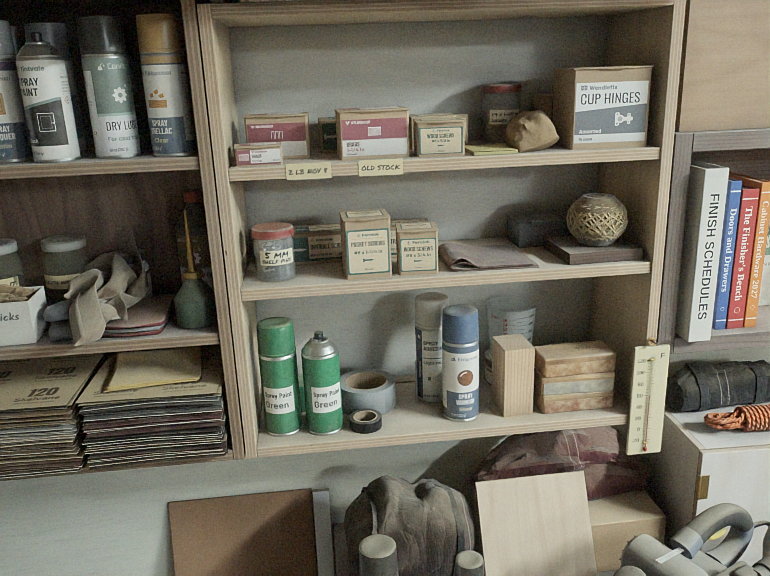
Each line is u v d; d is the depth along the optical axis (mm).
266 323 1196
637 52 1182
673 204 1153
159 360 1248
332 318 1400
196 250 1241
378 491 1333
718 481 1285
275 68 1248
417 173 1334
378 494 1328
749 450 1271
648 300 1204
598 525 1335
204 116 1026
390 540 1168
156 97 1030
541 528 1312
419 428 1241
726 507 1160
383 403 1288
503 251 1261
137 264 1254
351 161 1089
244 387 1160
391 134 1102
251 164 1072
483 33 1273
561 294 1444
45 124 1018
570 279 1436
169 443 1146
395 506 1286
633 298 1261
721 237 1160
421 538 1259
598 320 1425
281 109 1270
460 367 1226
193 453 1164
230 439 1227
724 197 1139
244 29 1223
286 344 1187
